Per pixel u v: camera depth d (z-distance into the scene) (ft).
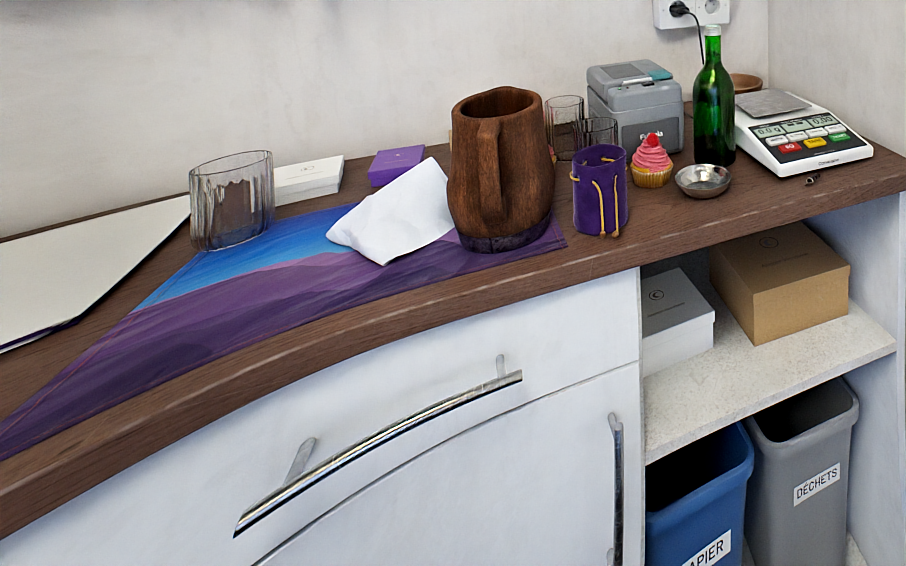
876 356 3.198
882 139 3.365
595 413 2.420
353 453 1.919
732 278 3.435
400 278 2.172
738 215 2.570
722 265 3.566
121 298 2.299
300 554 2.046
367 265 2.264
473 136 2.239
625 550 2.555
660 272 3.903
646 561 3.022
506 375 2.108
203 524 1.936
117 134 2.952
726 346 3.226
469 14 3.504
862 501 3.705
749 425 3.404
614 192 2.436
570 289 2.307
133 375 1.940
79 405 1.898
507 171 2.272
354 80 3.286
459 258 2.286
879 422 3.464
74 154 2.924
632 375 2.475
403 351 2.066
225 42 3.032
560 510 2.403
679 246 2.447
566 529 2.425
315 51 3.191
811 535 3.475
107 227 2.752
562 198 2.761
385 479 2.107
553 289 2.226
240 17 3.042
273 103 3.143
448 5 3.448
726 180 2.835
